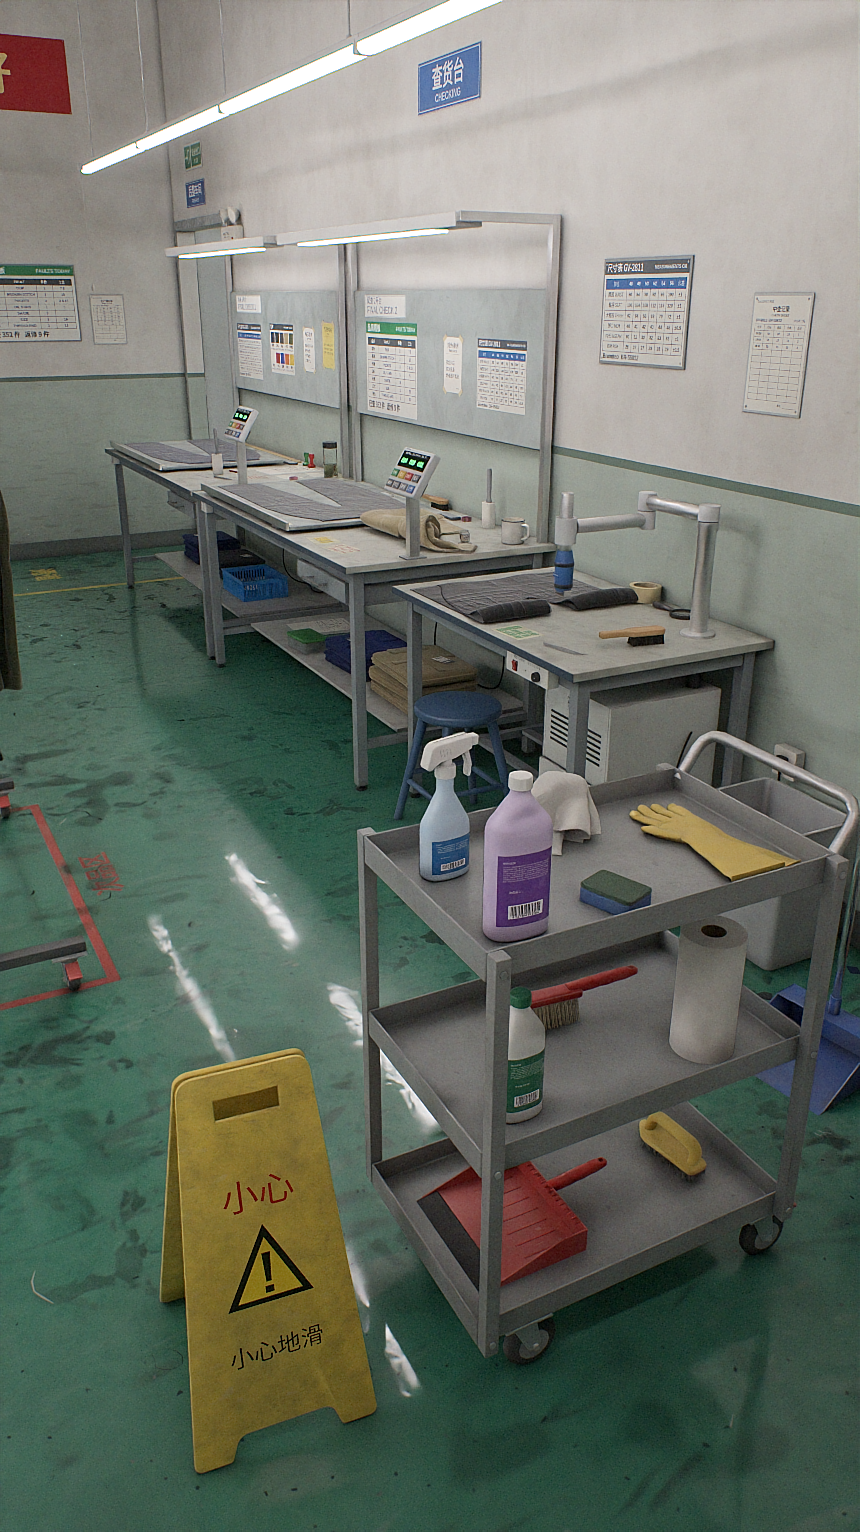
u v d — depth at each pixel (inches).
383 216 193.88
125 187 290.16
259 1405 69.95
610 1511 67.09
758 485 126.42
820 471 118.14
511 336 163.04
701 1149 87.95
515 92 153.88
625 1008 82.02
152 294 301.89
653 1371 75.85
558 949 62.77
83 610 259.50
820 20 108.32
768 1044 78.09
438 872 70.88
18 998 116.00
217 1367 68.72
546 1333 75.71
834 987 105.77
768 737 132.15
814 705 124.76
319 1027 111.50
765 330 121.21
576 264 148.63
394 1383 74.97
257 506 186.87
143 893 136.47
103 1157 94.60
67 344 296.50
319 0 200.91
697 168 126.15
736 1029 79.69
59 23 271.53
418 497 150.88
